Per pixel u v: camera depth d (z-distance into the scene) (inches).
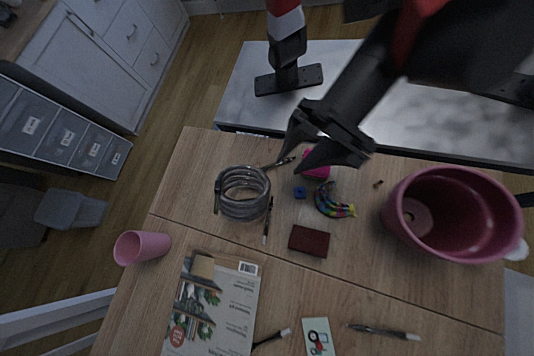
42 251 60.82
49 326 17.80
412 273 12.91
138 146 63.94
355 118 7.20
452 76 4.65
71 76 45.05
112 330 16.97
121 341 16.48
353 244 14.28
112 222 57.26
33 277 58.61
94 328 48.71
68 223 48.62
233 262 15.58
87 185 64.52
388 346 12.13
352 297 13.34
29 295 56.96
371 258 13.74
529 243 33.24
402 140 15.28
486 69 4.37
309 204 15.93
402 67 5.74
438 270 12.61
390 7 5.31
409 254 13.25
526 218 34.30
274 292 14.65
